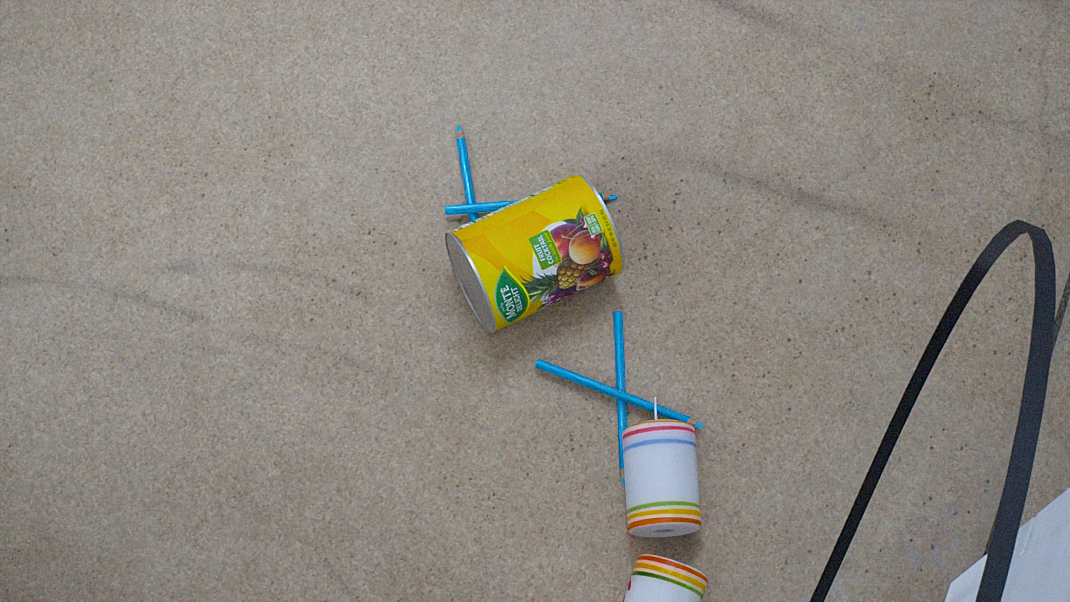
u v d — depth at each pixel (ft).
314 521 4.499
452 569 4.466
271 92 4.802
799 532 4.485
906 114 4.778
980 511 4.495
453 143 4.761
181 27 4.855
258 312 4.642
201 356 4.612
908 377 4.588
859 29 4.844
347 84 4.807
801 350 4.609
